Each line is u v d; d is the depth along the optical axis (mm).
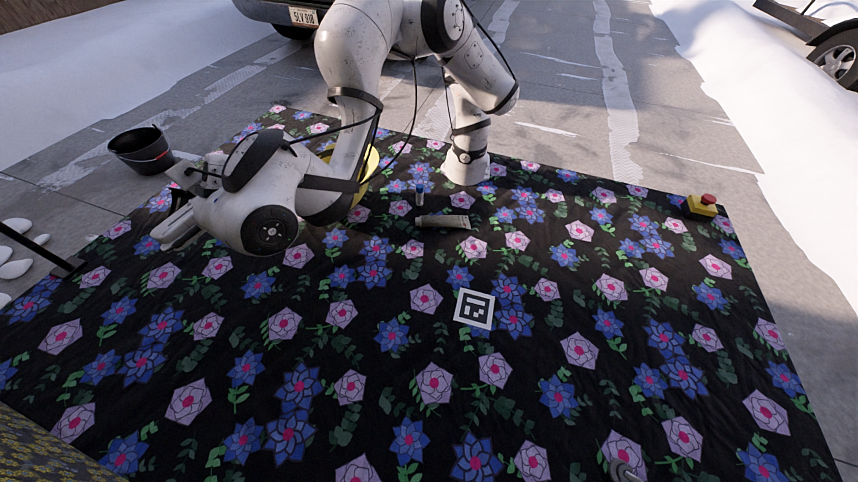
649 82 3368
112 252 834
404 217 949
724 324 741
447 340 700
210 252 843
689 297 789
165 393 612
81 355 655
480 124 896
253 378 636
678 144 2562
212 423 581
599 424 597
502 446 570
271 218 358
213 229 382
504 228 930
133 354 660
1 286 1536
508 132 2609
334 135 1236
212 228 384
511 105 781
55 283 767
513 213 973
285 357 666
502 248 879
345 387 630
